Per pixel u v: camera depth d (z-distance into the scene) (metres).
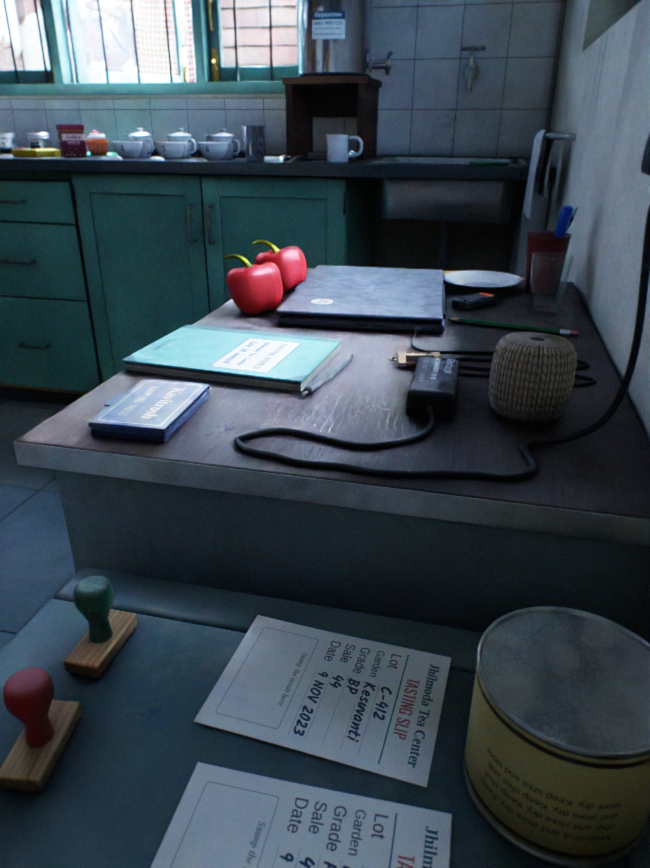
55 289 2.314
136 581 0.543
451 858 0.339
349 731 0.408
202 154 2.004
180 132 2.117
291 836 0.348
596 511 0.476
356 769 0.385
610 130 0.988
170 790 0.373
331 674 0.450
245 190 2.005
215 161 1.986
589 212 1.107
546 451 0.562
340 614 0.507
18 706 0.360
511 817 0.339
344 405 0.652
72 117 2.560
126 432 0.575
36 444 0.573
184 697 0.433
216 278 2.147
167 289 2.212
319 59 1.995
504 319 0.943
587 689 0.335
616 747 0.304
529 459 0.537
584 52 1.425
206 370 0.706
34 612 1.490
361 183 2.151
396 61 2.217
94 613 0.441
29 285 2.332
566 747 0.302
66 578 1.602
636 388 0.668
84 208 2.154
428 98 2.241
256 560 0.576
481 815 0.359
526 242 1.902
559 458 0.550
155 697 0.433
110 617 0.481
